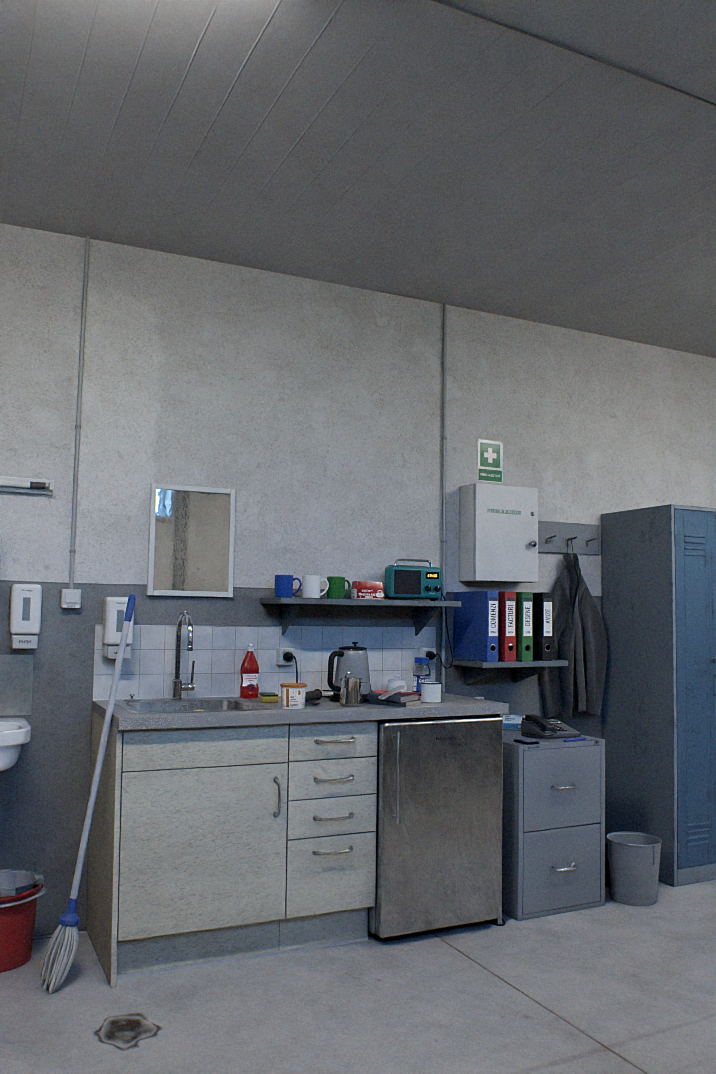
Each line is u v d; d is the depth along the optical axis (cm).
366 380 403.7
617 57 231.1
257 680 363.1
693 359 496.7
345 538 393.2
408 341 415.0
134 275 360.2
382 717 328.2
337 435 395.2
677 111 255.8
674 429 486.0
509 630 392.5
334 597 369.7
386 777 327.1
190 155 286.8
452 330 426.3
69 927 284.5
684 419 489.9
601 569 455.8
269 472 379.8
